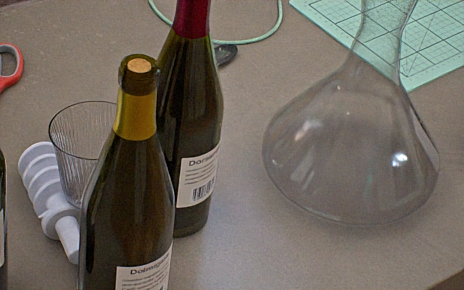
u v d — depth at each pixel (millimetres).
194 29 1008
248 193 1212
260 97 1339
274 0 1498
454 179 1268
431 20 1500
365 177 1254
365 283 1133
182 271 1117
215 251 1143
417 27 1484
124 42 1390
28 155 1161
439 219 1216
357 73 1398
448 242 1191
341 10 1493
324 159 1269
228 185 1218
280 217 1190
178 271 1116
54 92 1302
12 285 1078
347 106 1346
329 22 1469
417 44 1454
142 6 1453
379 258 1162
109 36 1396
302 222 1189
